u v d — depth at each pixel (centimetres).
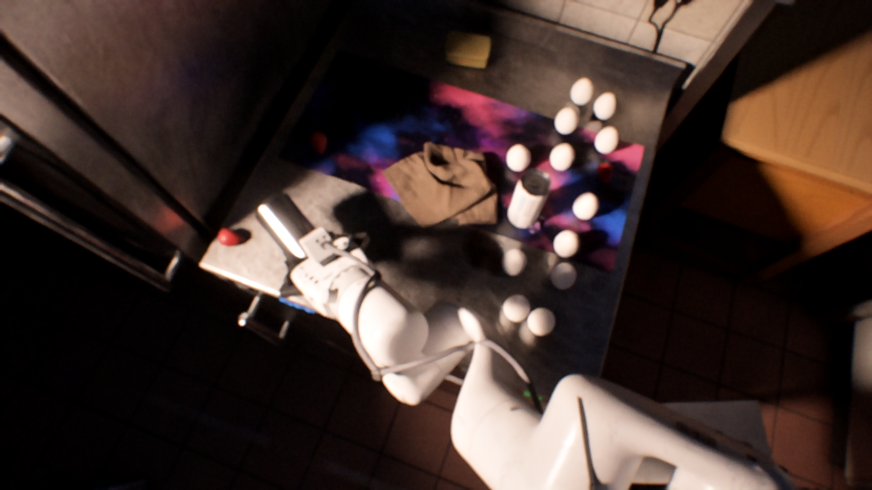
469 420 49.7
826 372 176.5
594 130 103.8
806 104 127.2
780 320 182.9
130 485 148.2
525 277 91.9
